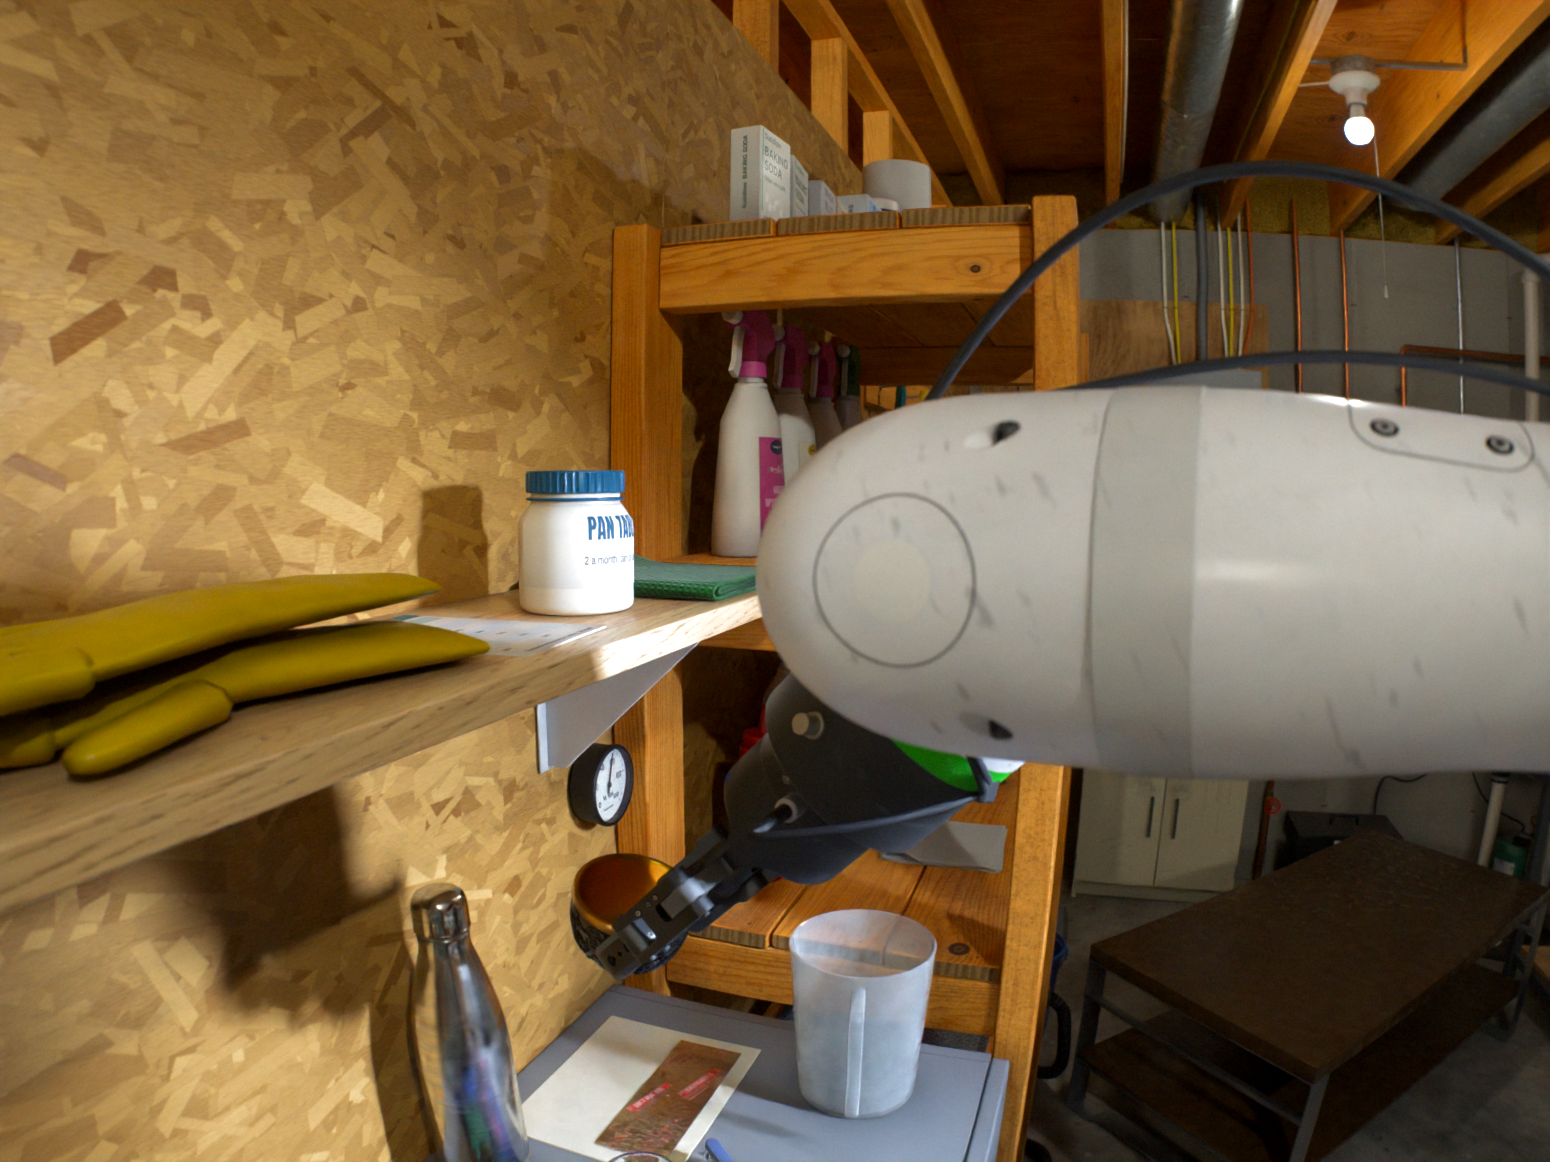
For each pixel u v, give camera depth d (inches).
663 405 35.97
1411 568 6.64
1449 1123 64.40
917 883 41.86
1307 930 71.87
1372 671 6.89
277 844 20.49
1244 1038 58.11
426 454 25.38
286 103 18.82
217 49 16.61
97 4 13.83
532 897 31.43
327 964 21.95
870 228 31.97
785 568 9.50
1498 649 6.36
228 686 12.92
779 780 16.37
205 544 18.33
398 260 23.46
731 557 37.46
